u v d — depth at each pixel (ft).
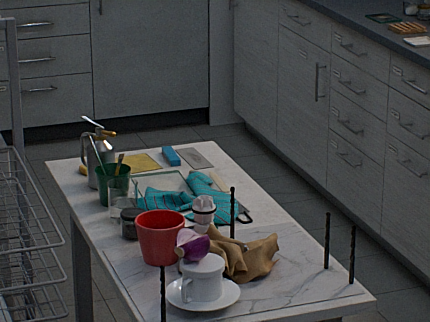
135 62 18.273
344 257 14.288
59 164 9.650
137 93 18.471
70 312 12.925
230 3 17.983
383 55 13.437
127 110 18.513
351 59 14.289
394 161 13.504
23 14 17.359
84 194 9.018
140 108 18.581
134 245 8.114
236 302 7.279
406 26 13.464
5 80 17.623
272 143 17.318
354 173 14.623
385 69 13.433
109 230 8.361
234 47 18.427
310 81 15.623
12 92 9.236
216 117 19.092
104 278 13.740
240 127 19.038
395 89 13.291
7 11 17.256
